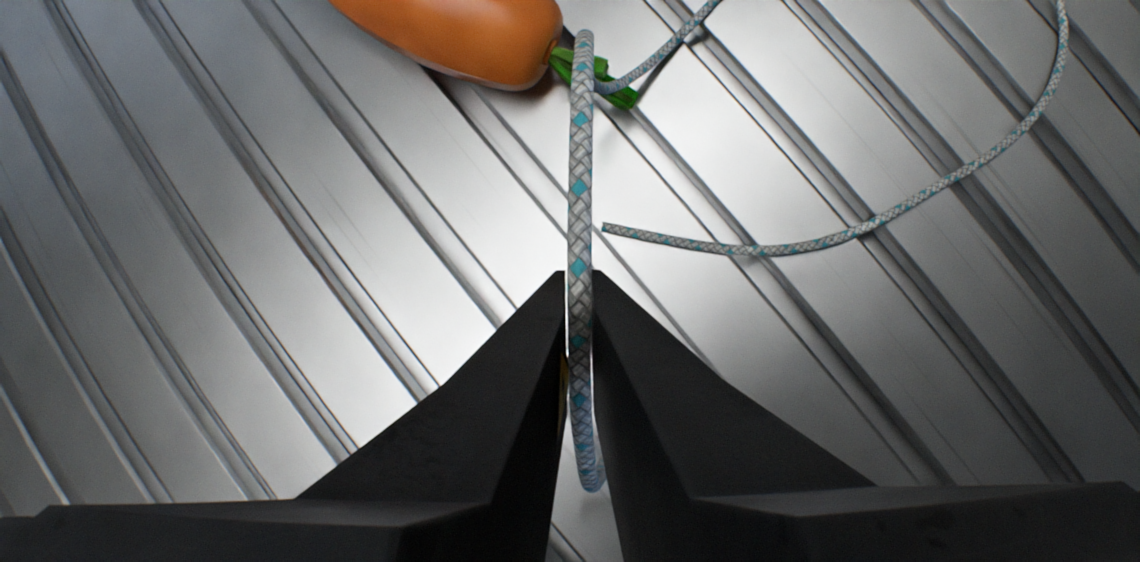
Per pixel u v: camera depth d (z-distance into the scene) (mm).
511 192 250
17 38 272
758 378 240
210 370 253
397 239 252
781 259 242
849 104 245
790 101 247
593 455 120
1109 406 230
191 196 259
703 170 247
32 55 270
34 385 258
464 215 251
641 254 246
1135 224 235
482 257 249
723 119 248
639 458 75
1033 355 234
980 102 242
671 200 246
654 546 71
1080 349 244
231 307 257
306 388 262
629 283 257
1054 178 238
